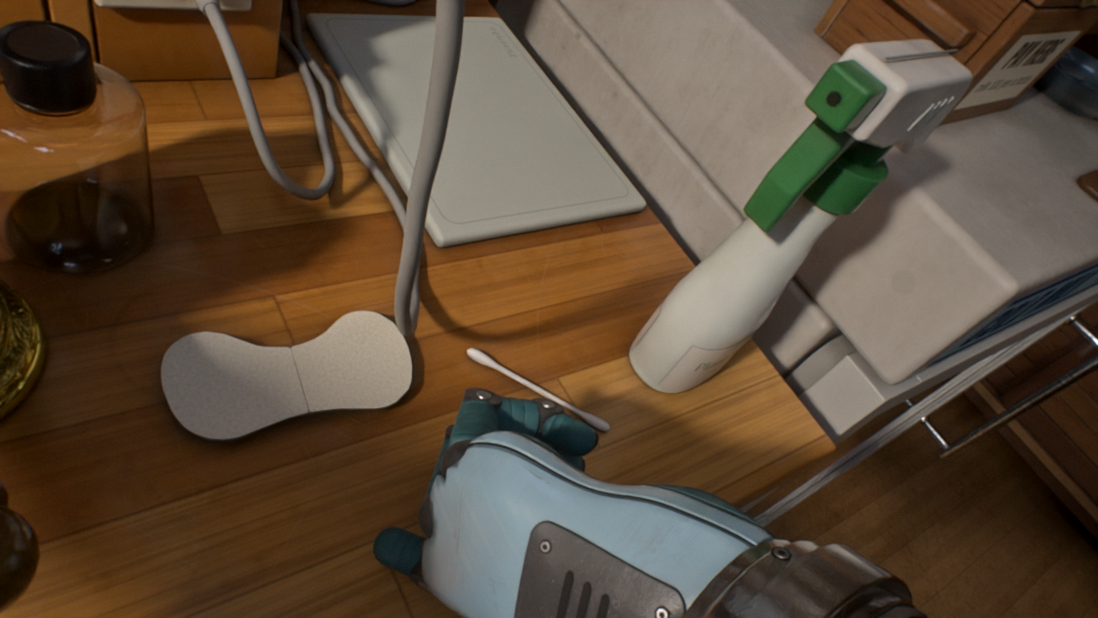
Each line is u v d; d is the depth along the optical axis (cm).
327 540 25.4
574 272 38.8
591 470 31.1
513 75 47.6
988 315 35.6
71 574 22.1
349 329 30.5
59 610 21.5
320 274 32.8
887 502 142.2
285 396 27.6
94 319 27.6
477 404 21.8
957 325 36.4
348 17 45.2
